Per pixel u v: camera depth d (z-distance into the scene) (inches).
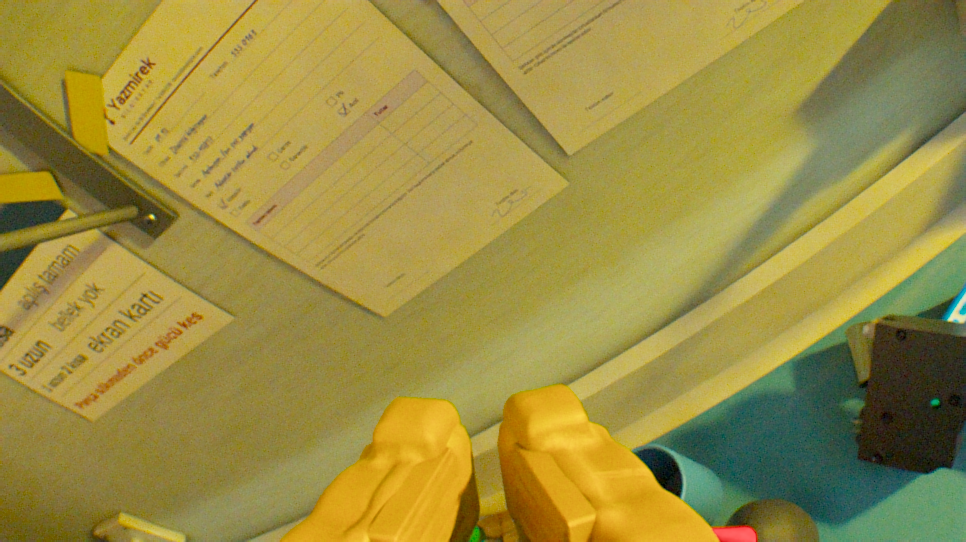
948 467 11.54
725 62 12.41
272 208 11.01
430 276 13.20
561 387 4.65
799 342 17.30
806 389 16.13
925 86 14.87
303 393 14.45
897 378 12.85
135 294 11.07
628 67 11.70
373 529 3.08
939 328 12.84
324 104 10.21
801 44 12.77
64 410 12.46
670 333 16.50
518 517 4.23
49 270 10.04
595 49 11.27
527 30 10.65
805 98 13.68
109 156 9.37
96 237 10.05
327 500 3.43
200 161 9.99
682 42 11.75
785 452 15.19
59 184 9.26
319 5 9.26
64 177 9.23
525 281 14.26
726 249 15.88
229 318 12.21
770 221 15.80
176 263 11.06
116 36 8.37
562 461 3.94
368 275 12.66
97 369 11.91
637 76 11.87
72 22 7.96
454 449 4.19
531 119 11.77
